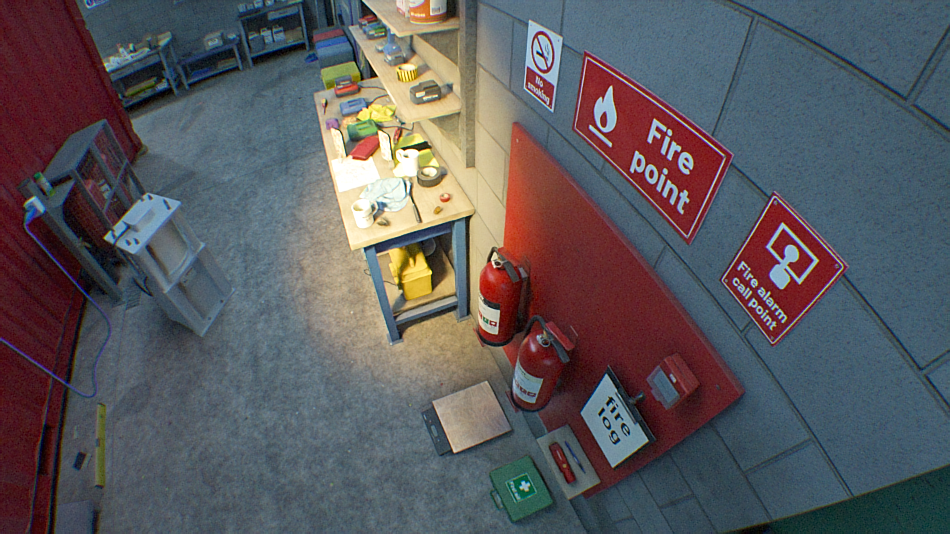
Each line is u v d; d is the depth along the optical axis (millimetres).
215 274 2358
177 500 1614
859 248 356
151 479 1659
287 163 3536
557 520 1724
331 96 2533
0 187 1523
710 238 614
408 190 1830
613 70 689
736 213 544
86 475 1575
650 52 588
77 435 1716
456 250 2002
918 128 246
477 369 2265
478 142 1487
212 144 3867
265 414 2019
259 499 1703
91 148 2202
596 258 954
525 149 1116
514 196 1296
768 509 577
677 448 851
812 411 468
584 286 1050
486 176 1524
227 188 3320
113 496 1539
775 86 402
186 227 2022
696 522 820
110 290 2340
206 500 1648
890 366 334
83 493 1501
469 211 1783
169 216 1855
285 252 2805
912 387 305
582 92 805
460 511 1755
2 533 988
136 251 1671
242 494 1706
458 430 1989
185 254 2104
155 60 4397
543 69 909
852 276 374
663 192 687
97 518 1431
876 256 335
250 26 5329
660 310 775
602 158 832
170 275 2012
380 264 2457
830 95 333
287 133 3904
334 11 4807
